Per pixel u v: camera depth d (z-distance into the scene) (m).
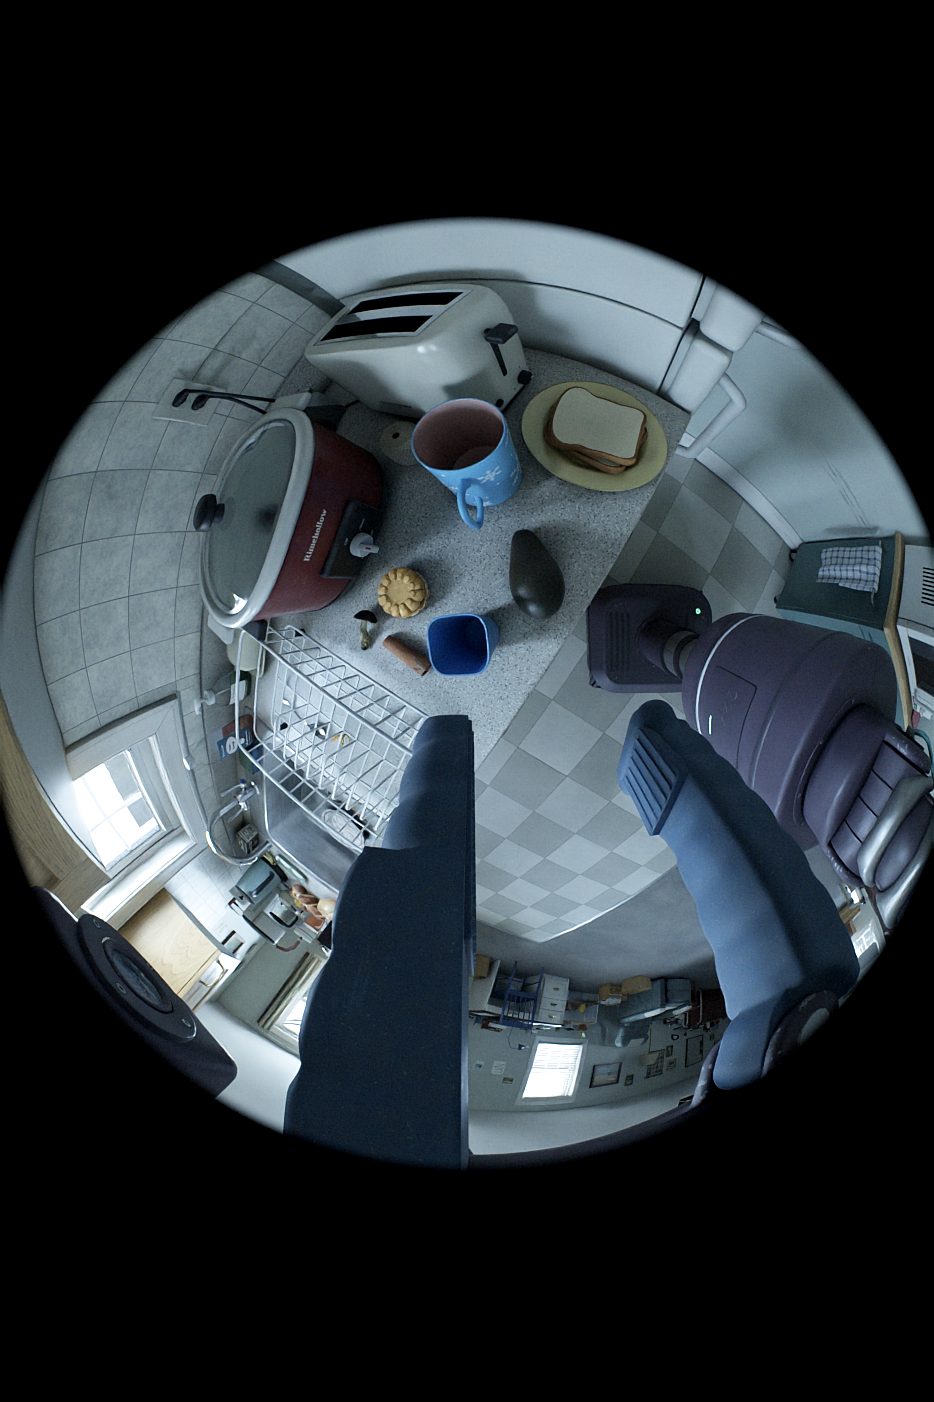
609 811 1.419
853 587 0.286
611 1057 1.322
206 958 0.350
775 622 0.259
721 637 0.356
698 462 0.740
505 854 1.719
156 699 0.360
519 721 1.392
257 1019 0.872
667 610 0.875
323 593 0.342
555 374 0.218
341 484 0.243
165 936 0.293
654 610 0.890
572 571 0.323
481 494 0.276
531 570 0.276
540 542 0.297
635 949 1.846
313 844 0.894
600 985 2.324
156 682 0.349
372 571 0.391
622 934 1.785
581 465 0.264
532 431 0.255
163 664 0.354
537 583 0.275
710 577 0.925
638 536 0.974
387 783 0.517
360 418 0.304
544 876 1.709
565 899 1.751
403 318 0.098
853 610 0.308
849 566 0.277
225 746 0.498
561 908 1.800
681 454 0.317
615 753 1.309
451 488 0.269
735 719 0.276
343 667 0.459
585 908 1.744
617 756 1.311
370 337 0.111
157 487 0.163
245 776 0.715
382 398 0.231
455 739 0.089
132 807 2.682
